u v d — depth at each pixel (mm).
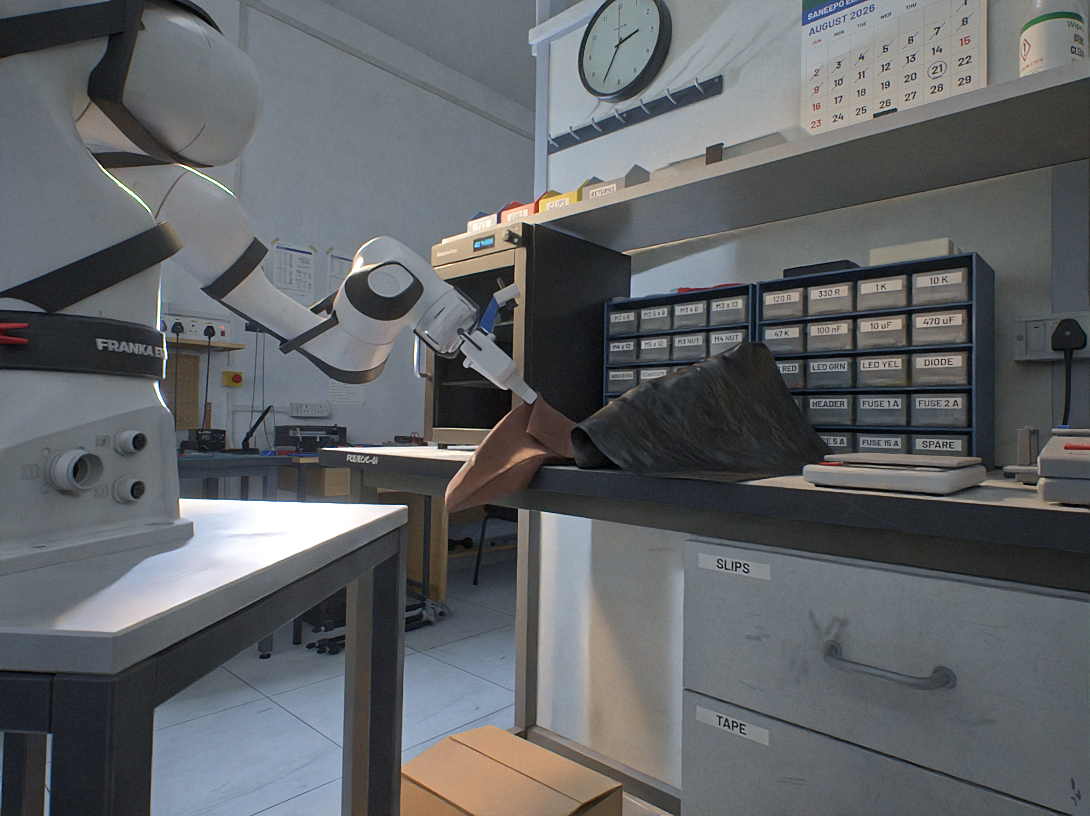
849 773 628
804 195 1094
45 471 361
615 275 1356
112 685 239
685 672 752
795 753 664
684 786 748
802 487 642
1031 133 850
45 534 363
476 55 3819
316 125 3318
